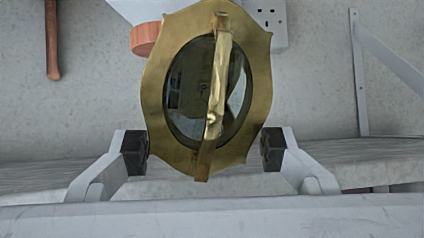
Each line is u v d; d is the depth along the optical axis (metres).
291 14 0.545
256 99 0.152
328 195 0.114
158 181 0.186
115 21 0.481
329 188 0.125
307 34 0.548
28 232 0.100
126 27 0.484
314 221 0.105
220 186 0.192
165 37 0.138
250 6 0.498
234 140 0.157
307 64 0.543
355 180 0.212
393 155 0.245
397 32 0.587
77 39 0.468
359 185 0.212
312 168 0.132
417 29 0.596
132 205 0.109
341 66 0.557
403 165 0.220
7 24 0.450
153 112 0.148
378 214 0.107
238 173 0.196
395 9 0.590
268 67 0.147
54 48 0.442
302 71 0.540
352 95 0.557
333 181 0.127
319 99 0.543
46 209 0.107
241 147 0.159
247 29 0.141
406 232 0.103
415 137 0.434
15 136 0.440
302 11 0.549
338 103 0.550
